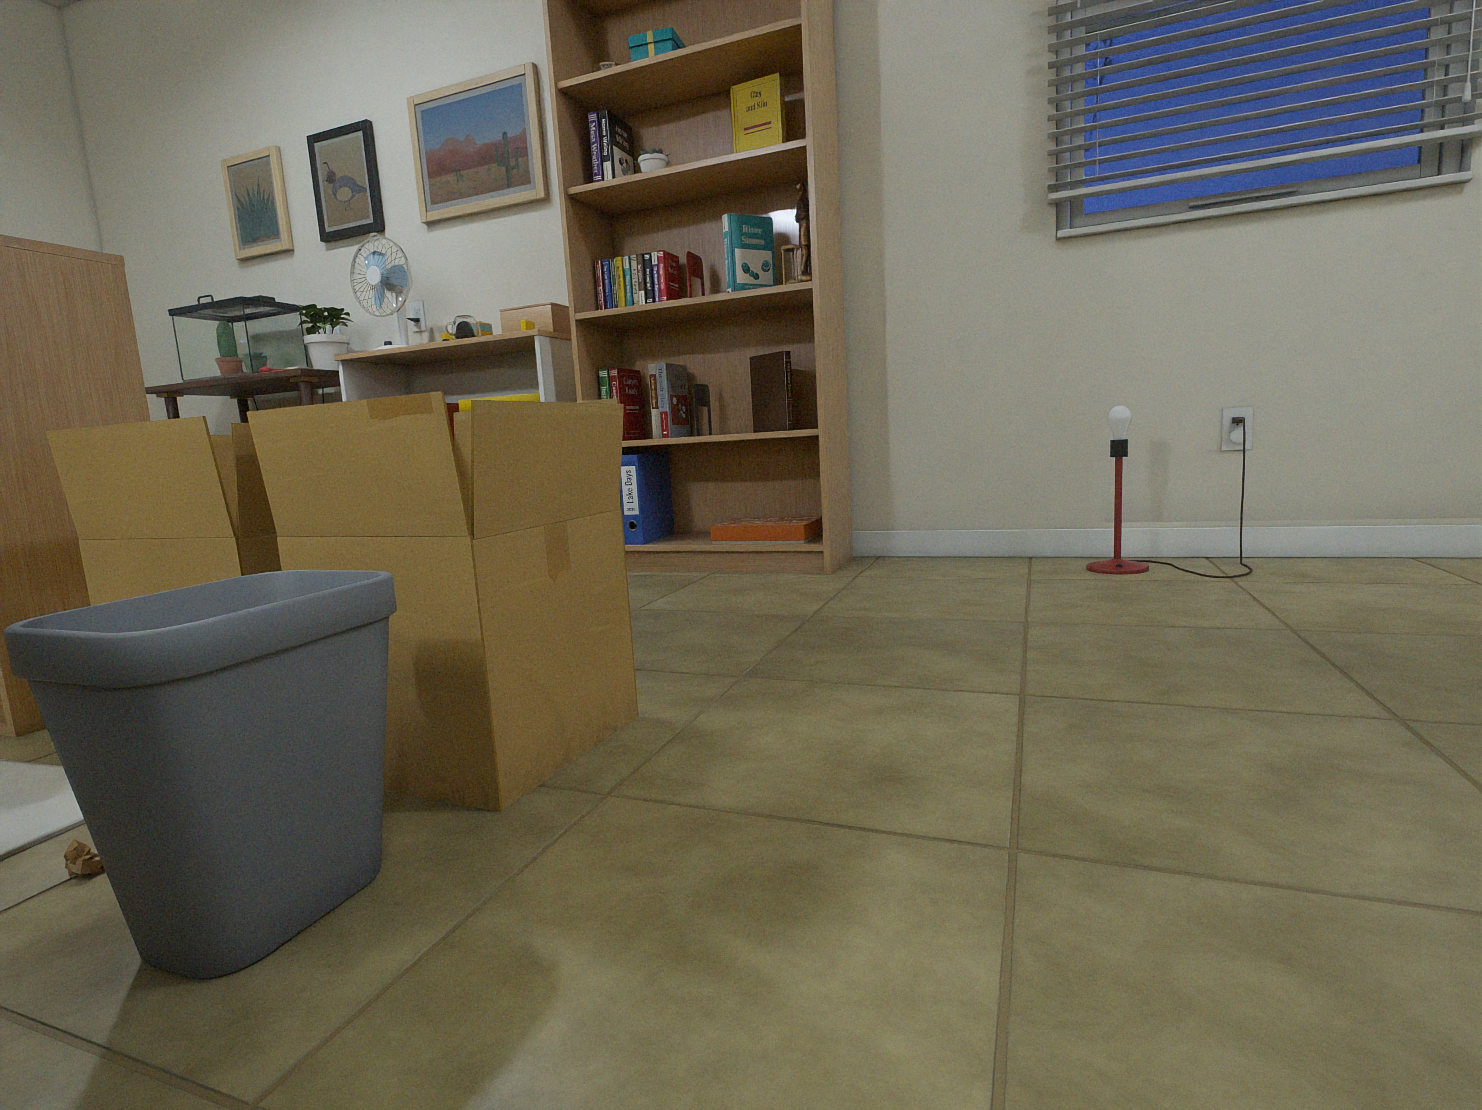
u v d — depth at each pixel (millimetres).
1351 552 2003
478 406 818
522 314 2587
